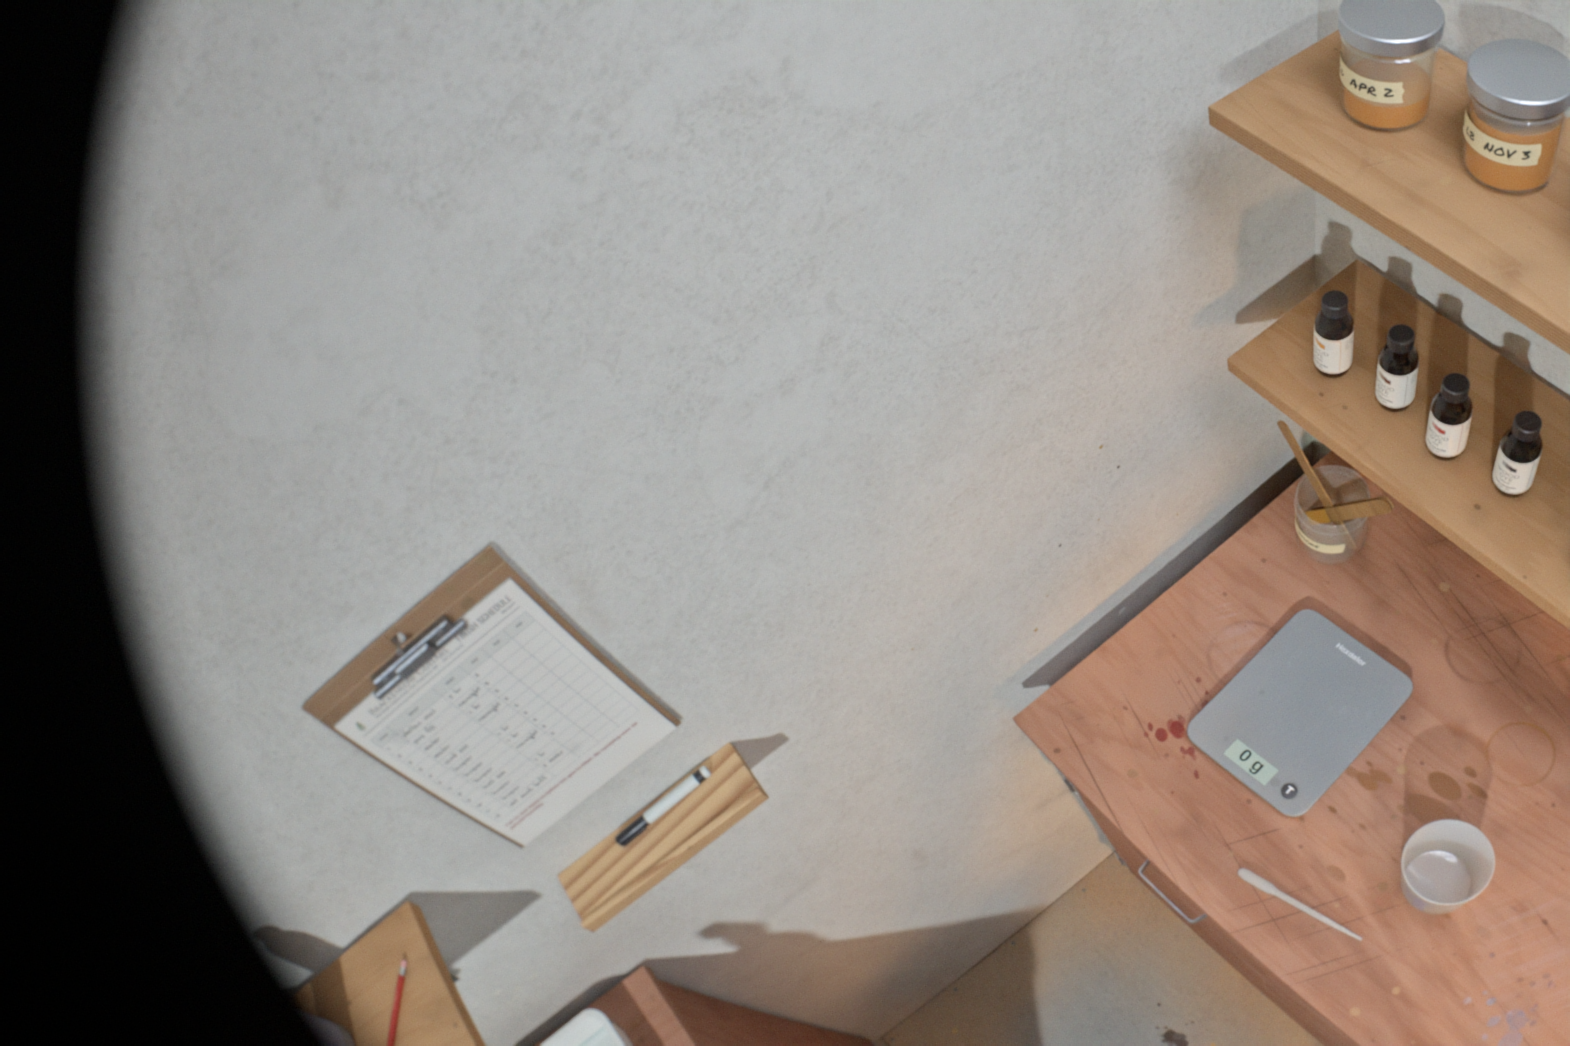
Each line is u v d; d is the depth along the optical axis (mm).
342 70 385
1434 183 790
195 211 334
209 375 371
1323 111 845
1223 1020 1683
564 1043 813
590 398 622
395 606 543
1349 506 1273
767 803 1000
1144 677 1239
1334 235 1199
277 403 420
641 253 606
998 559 1099
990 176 814
